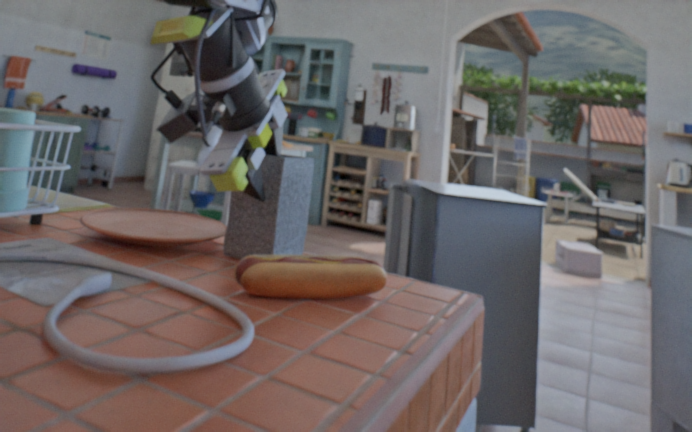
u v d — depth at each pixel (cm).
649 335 371.9
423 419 40.3
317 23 720.7
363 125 628.7
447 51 639.7
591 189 1086.2
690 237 199.4
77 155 636.9
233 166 53.2
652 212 523.3
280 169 62.3
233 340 40.5
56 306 40.7
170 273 54.5
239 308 47.2
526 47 991.8
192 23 51.0
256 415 30.8
